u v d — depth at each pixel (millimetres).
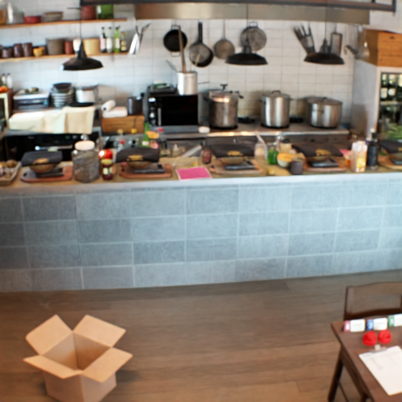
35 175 3742
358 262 4582
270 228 4358
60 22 5333
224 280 4477
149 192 4127
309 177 3878
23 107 5582
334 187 4298
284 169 3997
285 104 5725
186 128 5587
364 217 4431
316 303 4181
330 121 5787
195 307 4142
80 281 4323
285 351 3632
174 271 4390
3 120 5468
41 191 3674
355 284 4433
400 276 4536
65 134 5446
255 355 3596
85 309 4089
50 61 5742
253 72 6063
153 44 5819
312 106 5805
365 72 5856
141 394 3229
